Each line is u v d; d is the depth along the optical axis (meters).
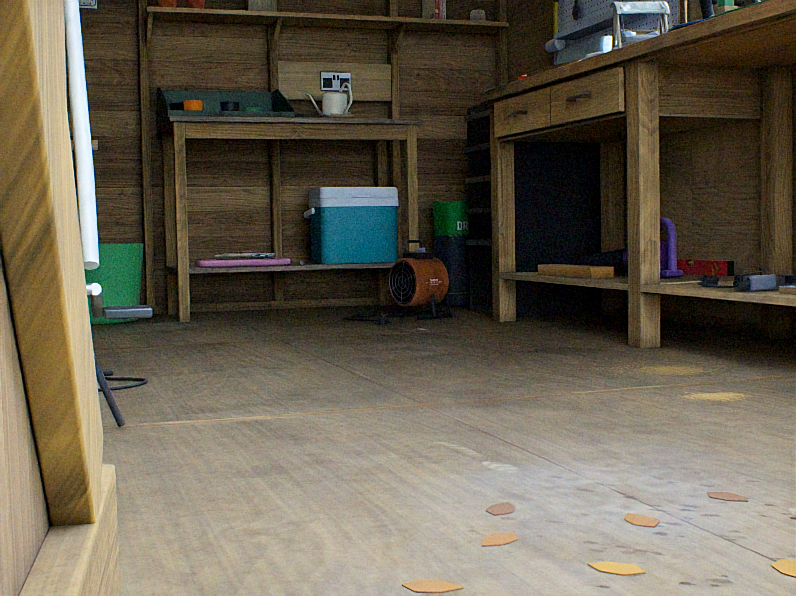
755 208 3.497
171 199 4.779
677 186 3.931
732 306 3.637
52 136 0.363
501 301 4.128
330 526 1.321
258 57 4.993
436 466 1.644
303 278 5.116
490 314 4.477
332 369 2.811
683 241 3.907
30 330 0.395
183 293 4.382
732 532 1.255
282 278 5.020
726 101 3.286
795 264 3.316
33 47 0.322
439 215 4.987
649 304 3.152
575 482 1.522
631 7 3.229
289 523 1.337
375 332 3.793
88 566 0.428
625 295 4.319
